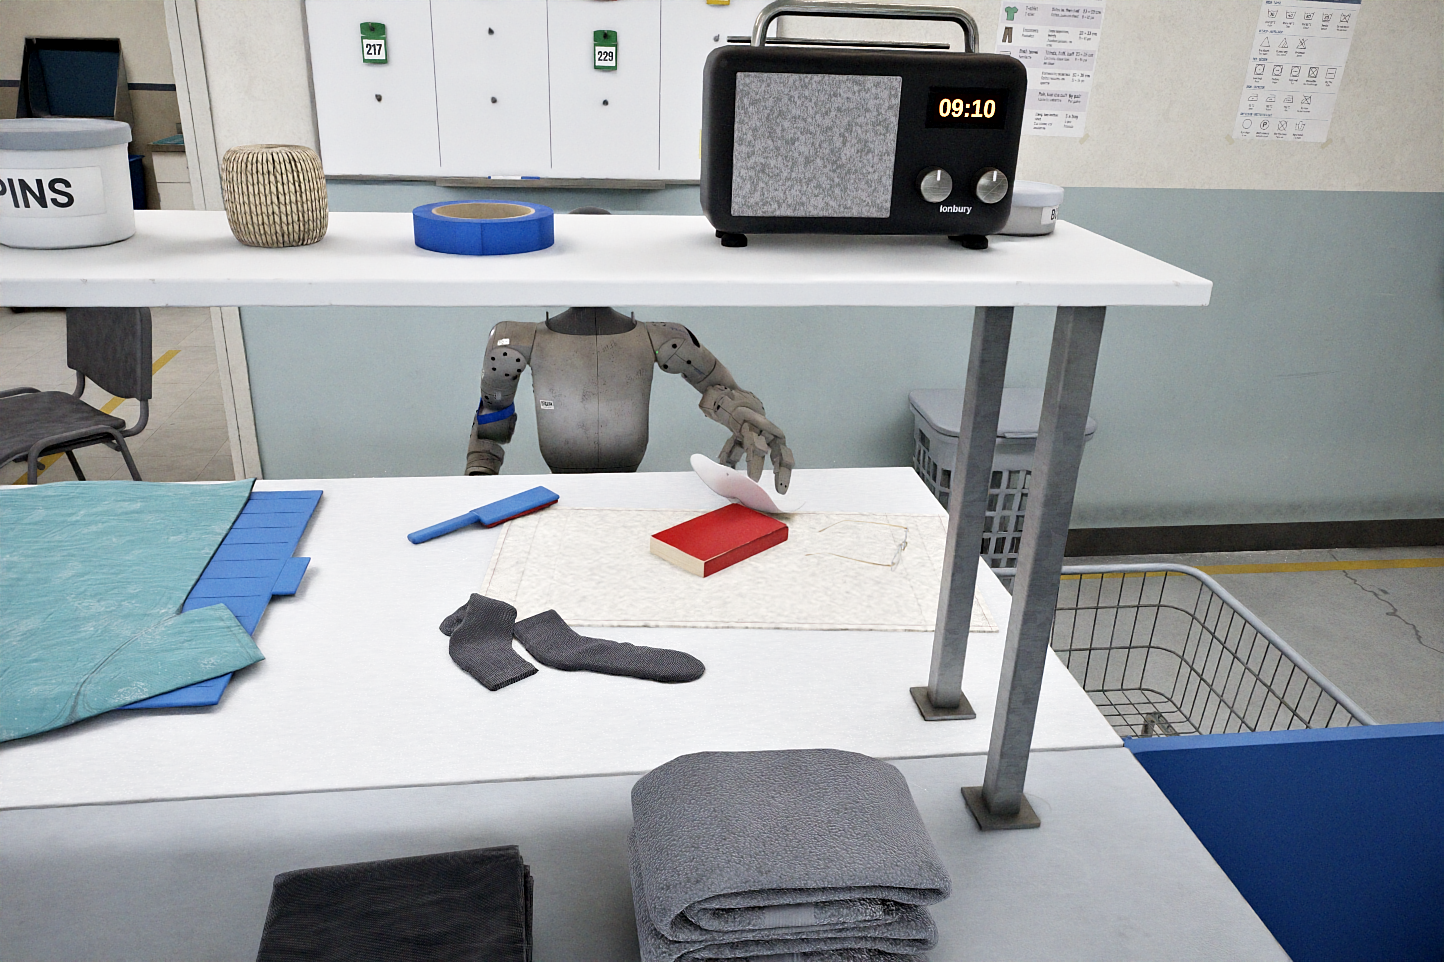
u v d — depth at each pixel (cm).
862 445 339.3
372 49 275.6
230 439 311.5
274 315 300.8
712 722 120.5
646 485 180.8
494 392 190.7
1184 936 94.1
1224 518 367.1
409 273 78.0
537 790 109.1
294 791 108.2
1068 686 129.4
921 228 91.1
